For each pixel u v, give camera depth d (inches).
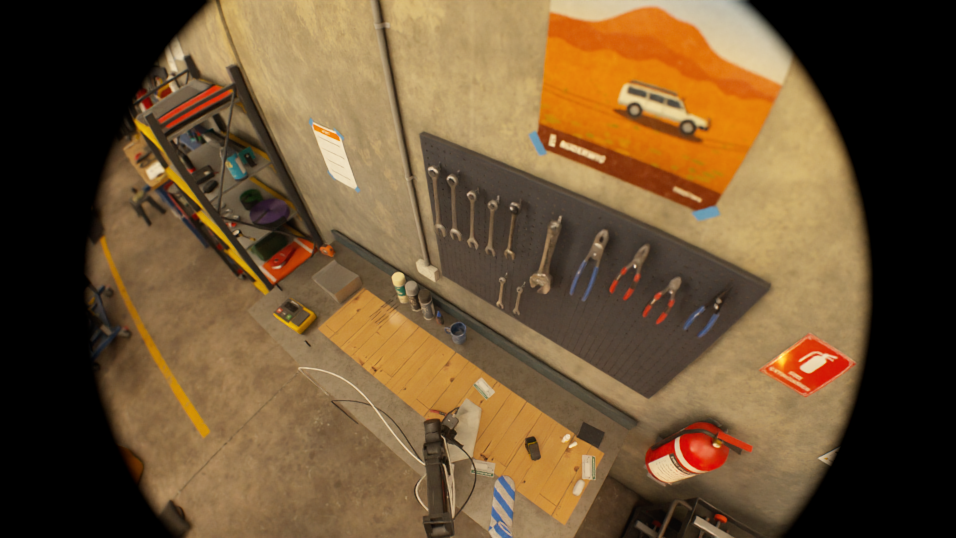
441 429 52.80
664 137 24.52
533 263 43.69
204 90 67.42
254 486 82.91
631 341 43.32
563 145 30.50
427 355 66.85
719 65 19.04
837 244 20.76
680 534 49.64
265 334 110.46
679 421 48.48
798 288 25.00
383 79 38.54
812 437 33.22
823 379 27.99
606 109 25.84
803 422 32.98
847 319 23.21
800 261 23.59
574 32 23.17
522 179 35.34
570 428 58.23
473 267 53.72
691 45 19.29
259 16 43.63
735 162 22.38
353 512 80.09
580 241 36.21
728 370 35.87
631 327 40.34
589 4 21.21
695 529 50.58
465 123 35.87
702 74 20.06
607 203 31.89
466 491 52.77
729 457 46.40
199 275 126.44
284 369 103.05
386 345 68.30
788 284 25.41
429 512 40.08
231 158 66.82
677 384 43.18
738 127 20.76
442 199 46.48
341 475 85.29
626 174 28.56
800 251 23.14
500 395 61.92
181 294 121.04
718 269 28.13
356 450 89.10
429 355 66.84
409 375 64.49
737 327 31.52
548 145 31.49
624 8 20.14
